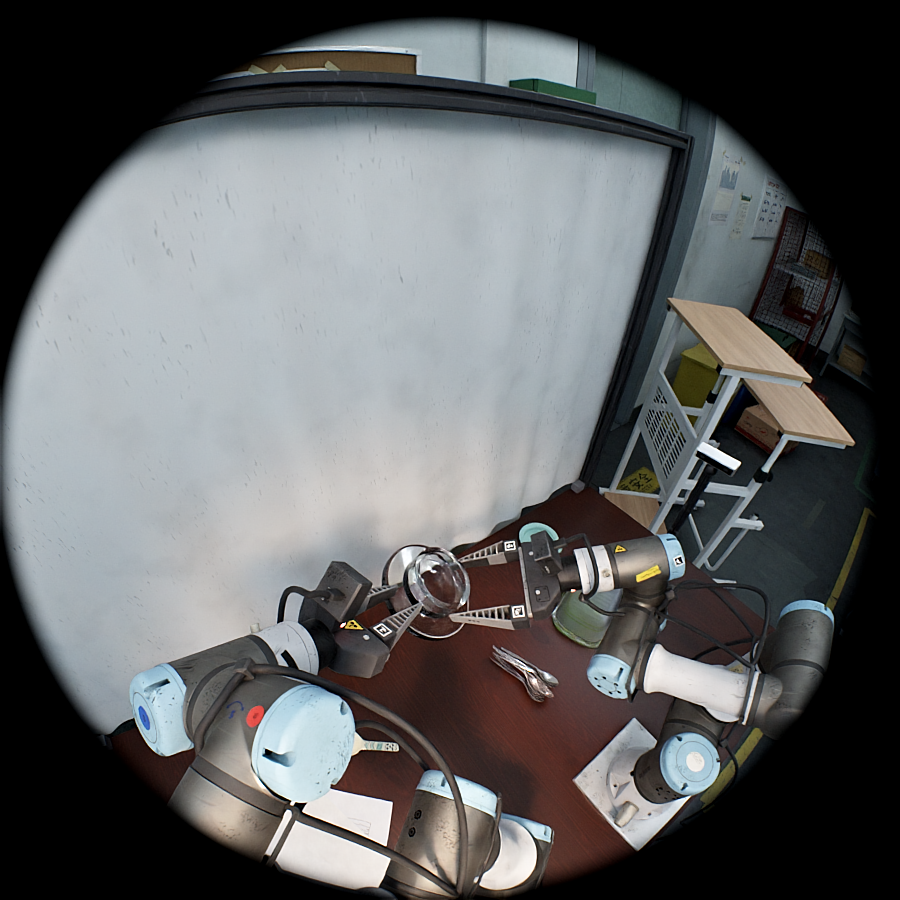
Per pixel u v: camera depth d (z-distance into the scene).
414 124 0.391
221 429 0.465
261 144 0.326
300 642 0.323
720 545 1.917
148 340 0.368
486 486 0.894
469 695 0.735
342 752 0.213
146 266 0.329
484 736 0.677
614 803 0.566
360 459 0.634
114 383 0.371
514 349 0.698
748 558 1.847
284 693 0.210
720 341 1.158
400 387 0.589
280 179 0.356
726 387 1.097
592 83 1.107
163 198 0.308
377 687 0.744
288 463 0.555
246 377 0.454
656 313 2.206
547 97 0.414
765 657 0.423
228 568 0.604
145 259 0.326
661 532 1.925
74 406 0.348
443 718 0.702
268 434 0.513
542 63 0.991
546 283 0.654
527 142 0.477
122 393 0.382
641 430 1.779
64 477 0.379
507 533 1.046
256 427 0.497
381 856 0.525
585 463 1.130
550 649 0.806
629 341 0.878
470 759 0.647
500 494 0.983
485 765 0.639
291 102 0.290
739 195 2.005
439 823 0.282
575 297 0.726
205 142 0.299
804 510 2.096
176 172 0.302
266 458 0.531
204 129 0.292
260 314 0.417
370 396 0.571
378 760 0.644
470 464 0.832
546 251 0.614
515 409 0.813
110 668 0.551
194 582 0.558
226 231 0.354
